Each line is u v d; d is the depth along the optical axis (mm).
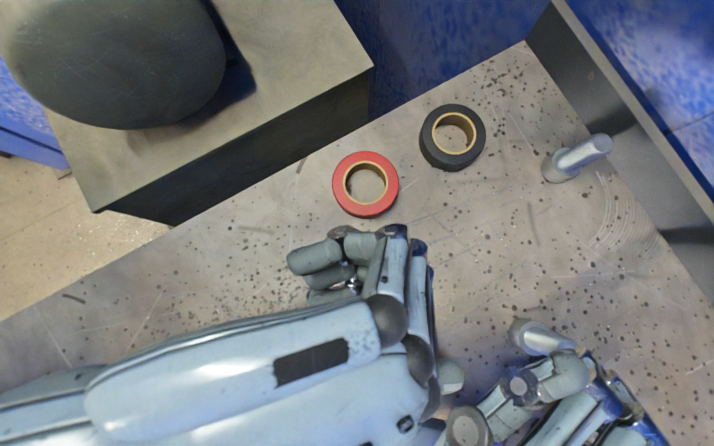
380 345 89
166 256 305
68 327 294
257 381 79
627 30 272
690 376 298
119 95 307
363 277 177
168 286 301
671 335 303
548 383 142
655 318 305
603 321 303
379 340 89
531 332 271
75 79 272
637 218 318
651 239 315
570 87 323
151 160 421
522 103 334
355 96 505
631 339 301
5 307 1138
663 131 288
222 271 304
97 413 73
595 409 144
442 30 505
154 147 423
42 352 291
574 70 309
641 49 270
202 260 305
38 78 262
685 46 243
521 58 341
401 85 759
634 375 297
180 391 76
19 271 1157
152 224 1189
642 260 312
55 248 1171
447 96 333
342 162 299
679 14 236
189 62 315
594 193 321
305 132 525
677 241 304
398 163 322
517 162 324
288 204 314
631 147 297
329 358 83
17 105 915
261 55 445
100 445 71
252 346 81
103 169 418
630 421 147
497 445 154
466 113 308
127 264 303
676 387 296
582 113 326
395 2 590
